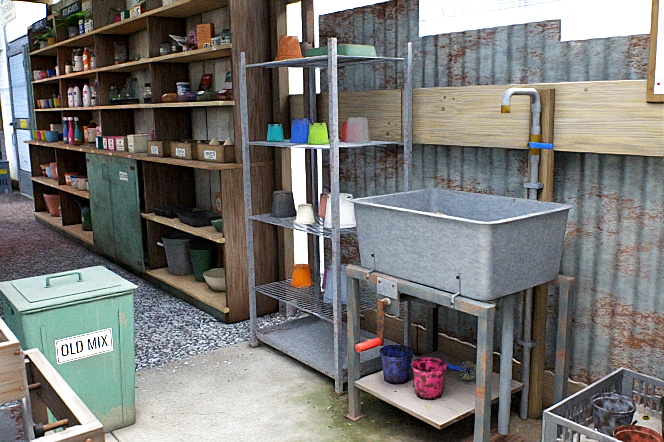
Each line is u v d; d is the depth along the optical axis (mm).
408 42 2812
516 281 1954
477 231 1840
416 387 2248
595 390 1942
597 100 2060
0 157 9809
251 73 3380
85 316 2207
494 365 2653
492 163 2532
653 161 2023
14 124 9126
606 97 2034
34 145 6813
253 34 3356
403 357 2324
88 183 5062
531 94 2147
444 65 2674
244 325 3500
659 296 2064
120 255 4662
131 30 4826
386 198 2391
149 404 2571
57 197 6503
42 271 4745
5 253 5371
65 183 6019
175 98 4011
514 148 2344
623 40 2059
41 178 6653
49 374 1371
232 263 3464
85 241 5416
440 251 1977
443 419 2090
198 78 4219
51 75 6221
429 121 2663
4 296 2249
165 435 2323
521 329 2524
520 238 1917
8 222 6882
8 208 7913
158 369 2917
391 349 2443
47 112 6852
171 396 2641
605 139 2056
